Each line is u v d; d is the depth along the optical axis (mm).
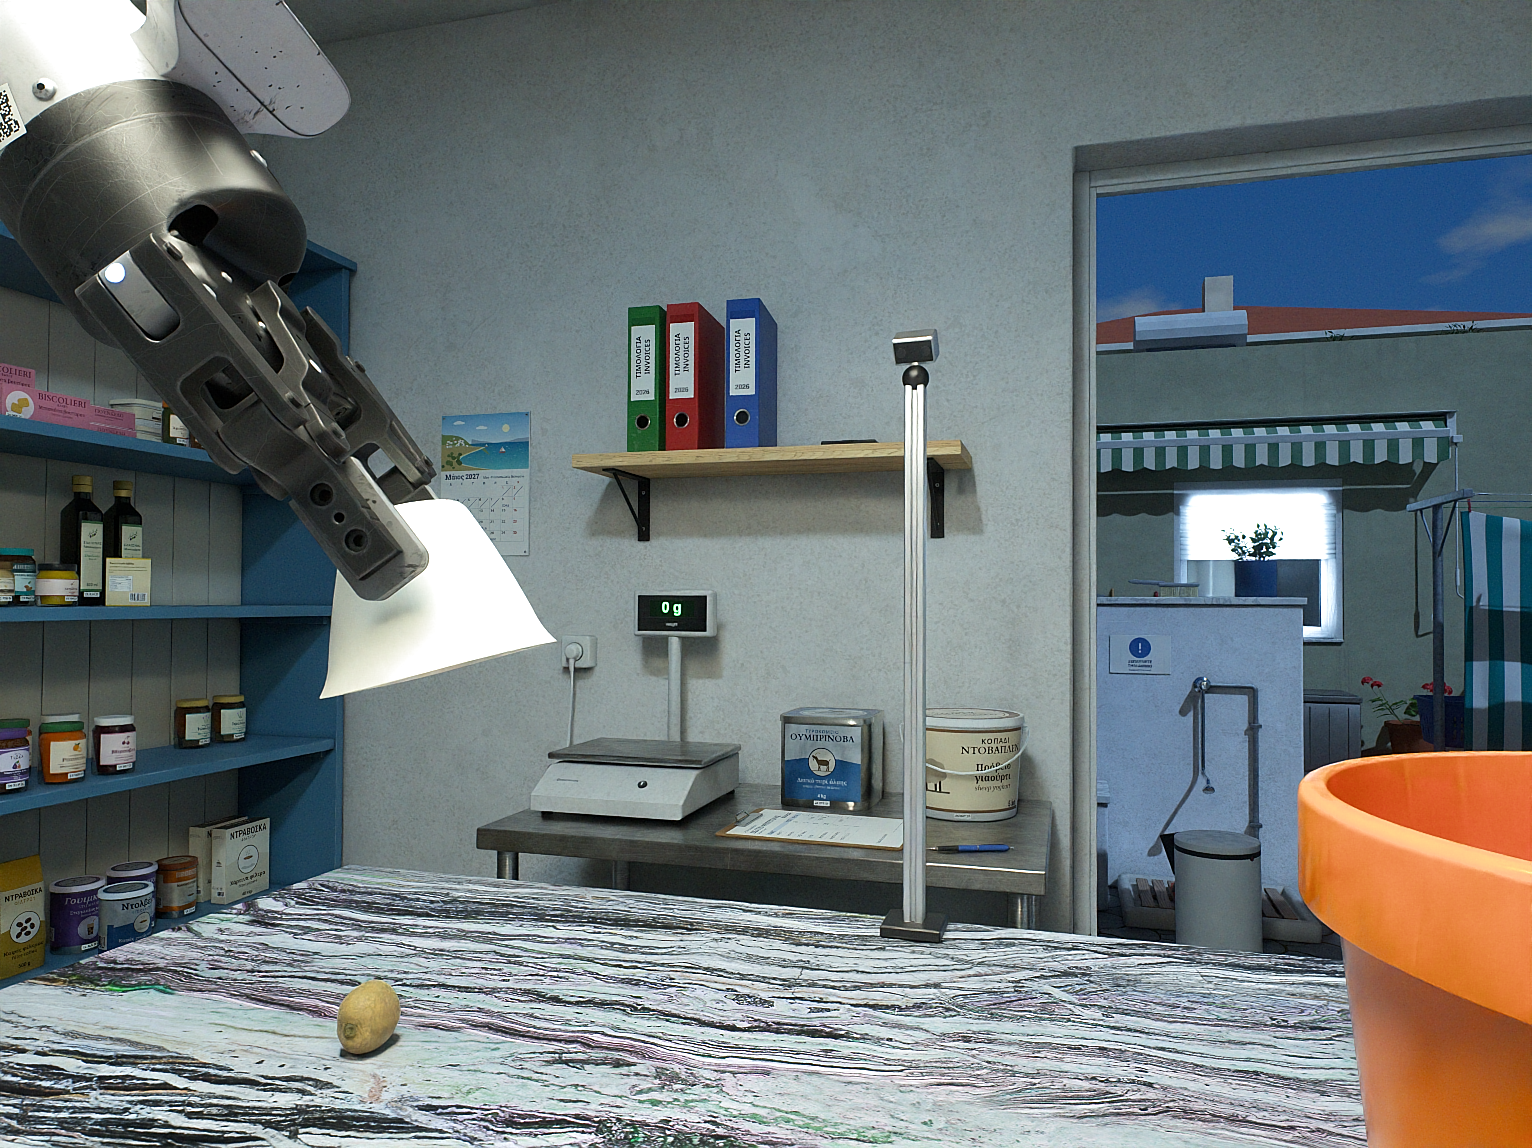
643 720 2300
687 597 2137
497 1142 625
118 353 2210
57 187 290
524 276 2407
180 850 2364
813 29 2221
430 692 2456
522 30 2422
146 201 291
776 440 2220
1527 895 219
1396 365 7677
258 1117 653
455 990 867
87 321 307
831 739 1949
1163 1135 637
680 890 2267
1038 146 2082
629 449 2093
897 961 942
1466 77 1871
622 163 2342
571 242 2375
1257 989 878
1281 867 4101
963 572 2107
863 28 2190
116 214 289
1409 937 247
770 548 2225
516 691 2391
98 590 2042
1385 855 256
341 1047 756
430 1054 745
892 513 2151
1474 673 5446
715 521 2261
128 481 2122
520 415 2398
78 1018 805
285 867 2486
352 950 964
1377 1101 288
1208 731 4187
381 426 349
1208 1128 646
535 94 2409
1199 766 4194
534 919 1060
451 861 2430
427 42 2495
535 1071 719
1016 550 2078
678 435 2064
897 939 1003
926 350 1023
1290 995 865
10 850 1984
